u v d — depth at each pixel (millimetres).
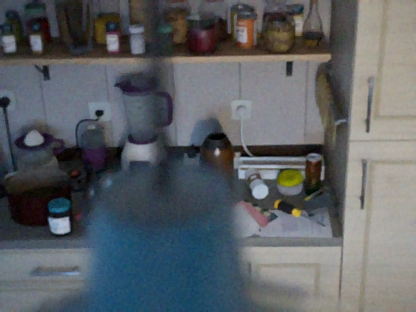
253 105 2911
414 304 2579
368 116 2227
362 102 2255
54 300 331
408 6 2121
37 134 2828
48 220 2575
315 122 2934
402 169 2350
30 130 2994
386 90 2235
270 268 2536
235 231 229
